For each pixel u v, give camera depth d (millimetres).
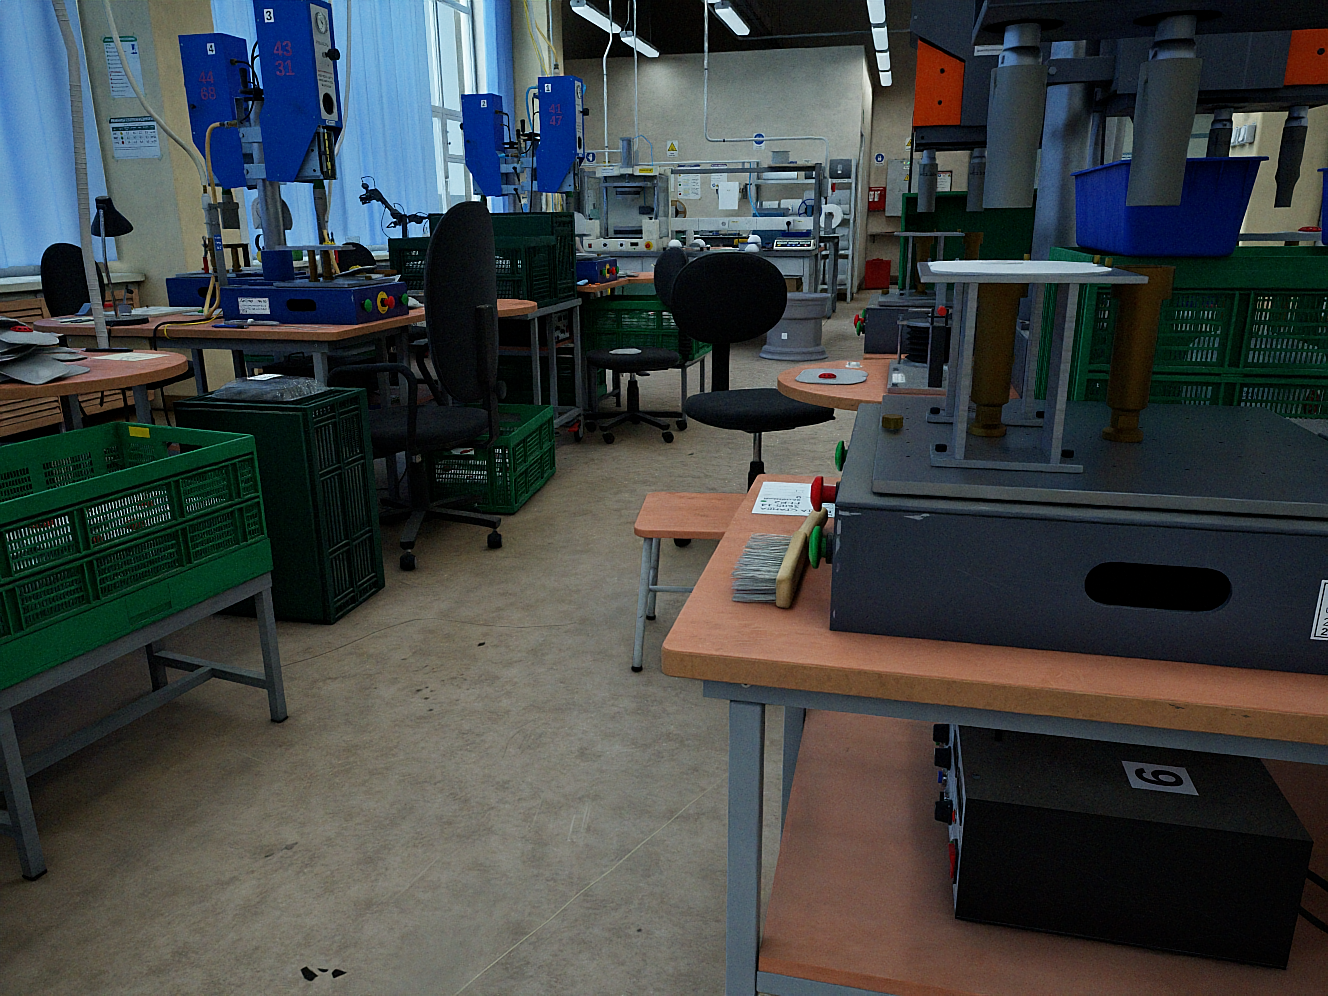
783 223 8040
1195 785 949
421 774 1896
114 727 1920
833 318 10144
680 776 1881
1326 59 1727
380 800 1813
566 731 2049
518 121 10602
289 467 2479
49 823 1754
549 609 2688
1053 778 963
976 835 941
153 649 2199
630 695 2201
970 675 769
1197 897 903
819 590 947
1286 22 882
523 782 1866
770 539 1023
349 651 2440
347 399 2624
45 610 1574
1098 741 1029
